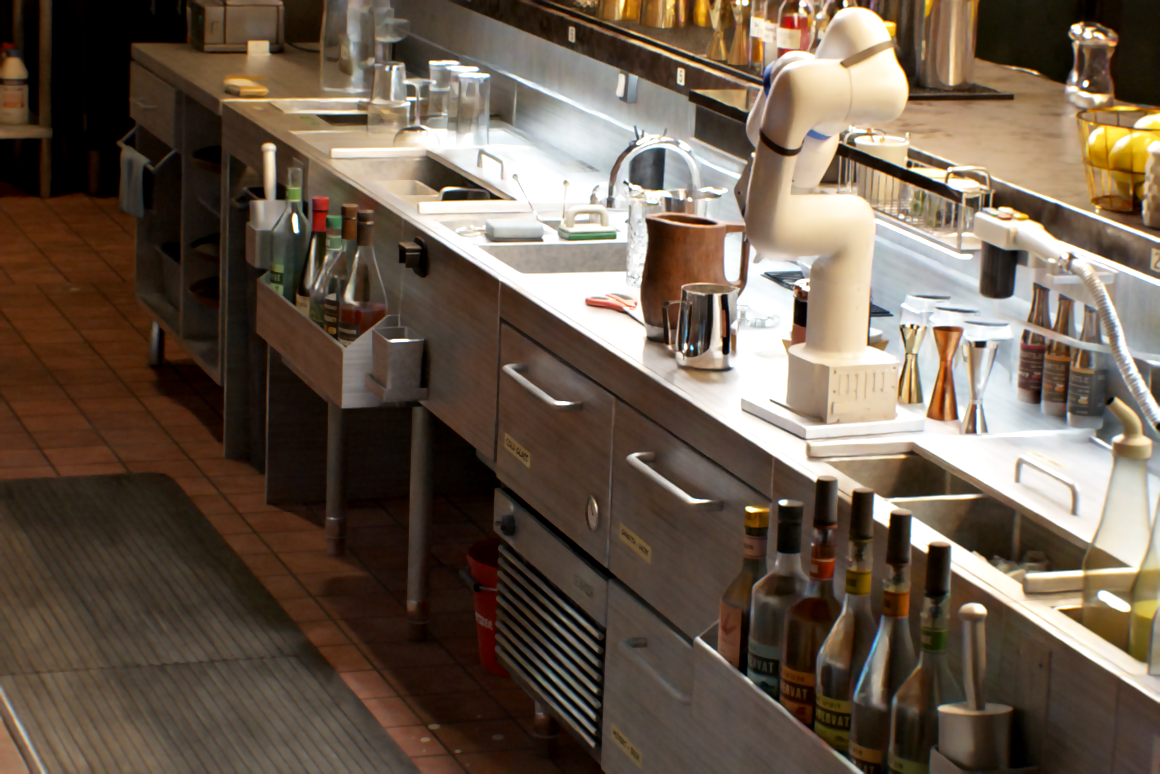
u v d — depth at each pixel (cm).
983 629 350.8
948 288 487.6
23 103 1029.3
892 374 428.4
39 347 820.7
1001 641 356.0
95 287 896.9
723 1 554.6
